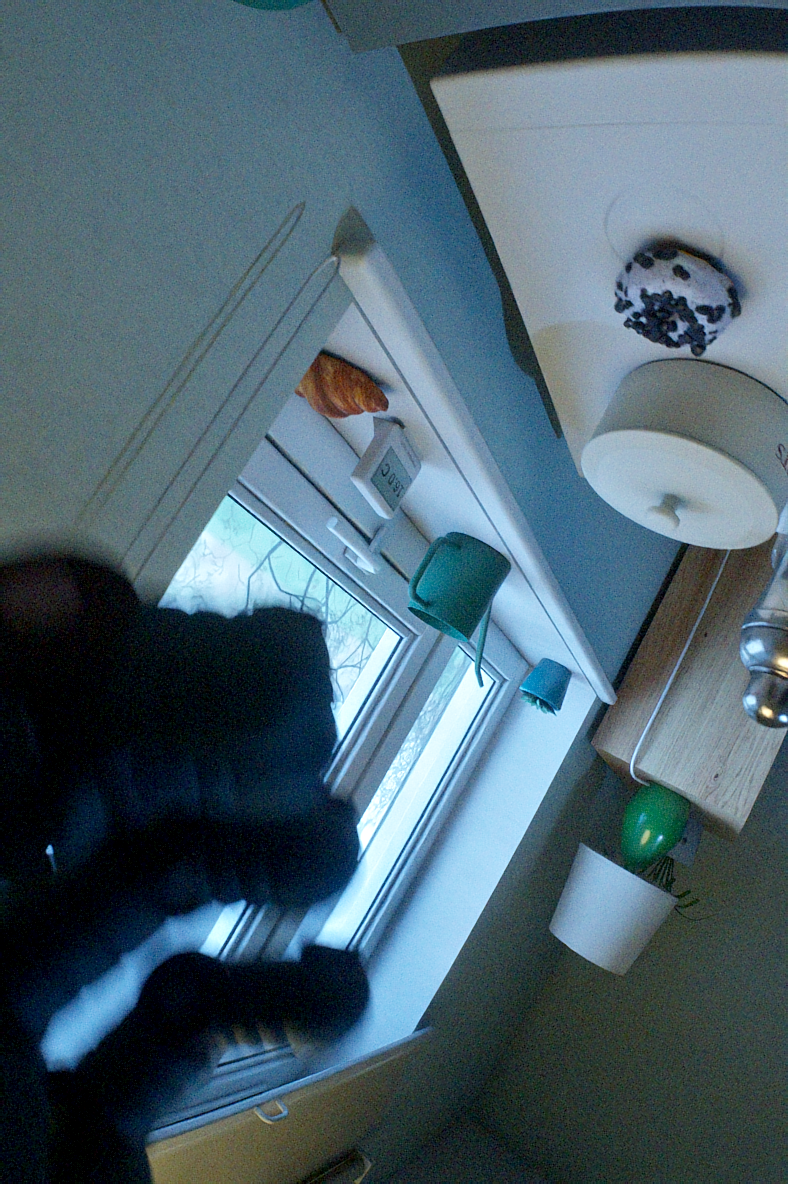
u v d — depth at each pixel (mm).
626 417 496
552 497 836
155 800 63
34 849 55
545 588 849
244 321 399
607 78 315
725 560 1383
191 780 61
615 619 1256
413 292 505
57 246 300
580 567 1005
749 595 1344
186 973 72
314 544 775
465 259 539
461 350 579
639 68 300
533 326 552
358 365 549
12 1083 54
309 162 390
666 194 363
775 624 488
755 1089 1873
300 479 714
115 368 347
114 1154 63
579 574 1012
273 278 403
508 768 1366
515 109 364
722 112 297
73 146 287
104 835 70
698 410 460
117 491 374
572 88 331
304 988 70
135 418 367
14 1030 59
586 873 1333
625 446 500
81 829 58
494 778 1371
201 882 69
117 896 65
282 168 378
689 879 2248
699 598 1392
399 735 1082
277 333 421
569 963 2314
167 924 69
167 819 71
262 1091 1157
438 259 513
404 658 1038
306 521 744
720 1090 1920
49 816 56
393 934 1332
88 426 347
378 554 874
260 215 379
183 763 60
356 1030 70
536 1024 2274
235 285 385
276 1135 862
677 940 2184
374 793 1086
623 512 607
